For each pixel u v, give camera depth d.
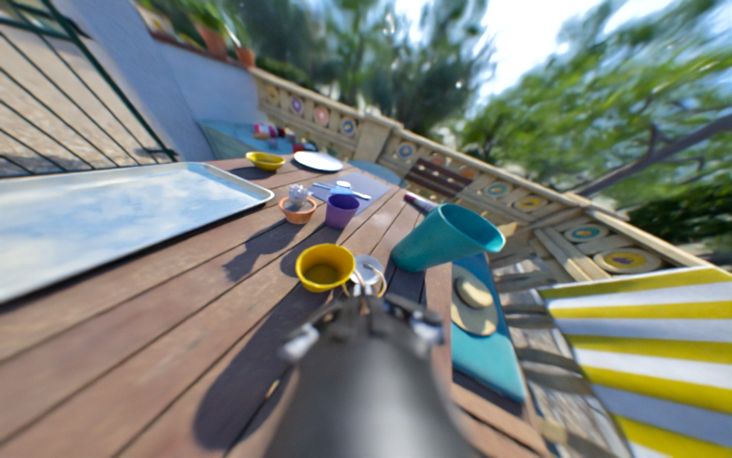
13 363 0.122
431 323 0.106
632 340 0.465
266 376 0.157
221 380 0.147
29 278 0.157
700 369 0.368
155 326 0.160
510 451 0.381
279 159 0.486
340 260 0.239
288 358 0.095
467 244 0.192
